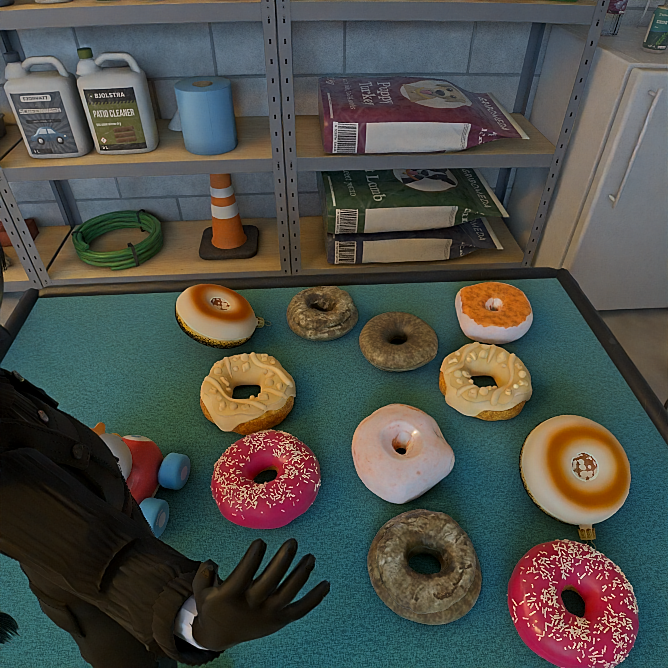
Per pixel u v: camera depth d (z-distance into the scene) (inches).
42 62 55.39
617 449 15.93
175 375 20.96
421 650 13.43
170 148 63.05
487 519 16.30
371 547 14.98
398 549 14.50
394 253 70.97
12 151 62.69
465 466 17.80
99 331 22.96
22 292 75.51
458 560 14.15
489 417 18.91
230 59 67.02
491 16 51.96
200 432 18.81
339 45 66.87
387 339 21.34
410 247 70.44
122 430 18.83
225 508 15.50
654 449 18.34
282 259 70.61
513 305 22.44
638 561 15.22
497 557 15.36
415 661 13.23
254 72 68.37
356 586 14.70
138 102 58.00
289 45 52.50
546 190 66.25
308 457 16.62
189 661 4.30
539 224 69.76
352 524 16.16
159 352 21.97
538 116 71.19
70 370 21.11
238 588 3.73
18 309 23.57
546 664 13.15
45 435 6.21
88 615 8.04
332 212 65.04
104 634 8.40
